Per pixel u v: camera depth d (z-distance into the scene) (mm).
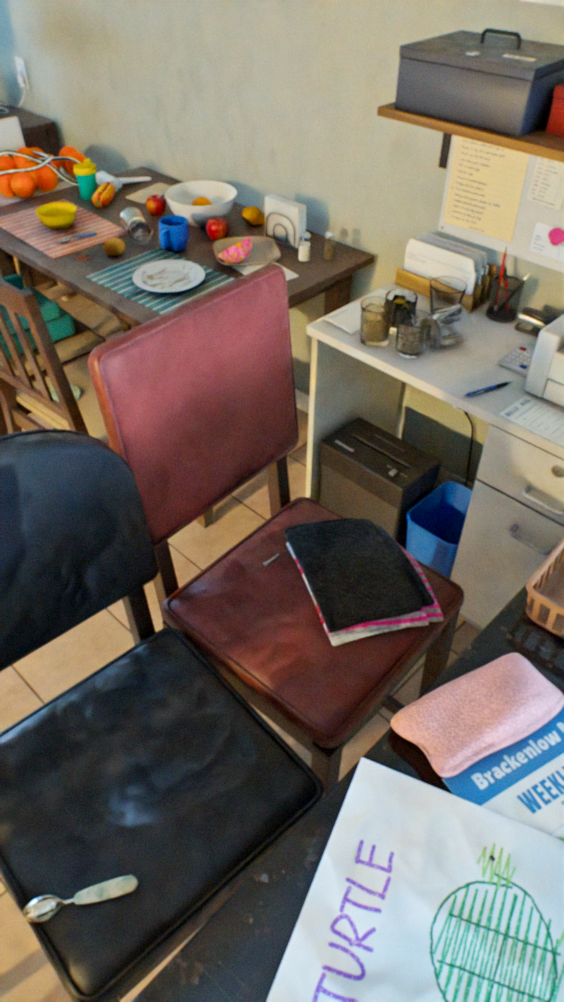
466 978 524
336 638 1128
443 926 549
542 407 1617
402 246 2156
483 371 1730
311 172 2267
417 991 518
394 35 1850
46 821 922
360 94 2006
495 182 1840
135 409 981
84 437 911
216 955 538
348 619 1137
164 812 920
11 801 940
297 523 1316
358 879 575
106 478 933
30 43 3008
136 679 1067
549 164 1721
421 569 1240
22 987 1420
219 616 1170
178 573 2233
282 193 2400
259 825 918
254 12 2126
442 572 2056
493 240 1924
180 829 903
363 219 2211
